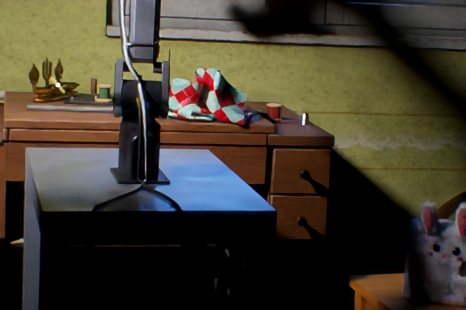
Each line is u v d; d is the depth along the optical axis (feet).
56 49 7.885
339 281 8.734
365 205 8.647
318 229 6.866
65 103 7.083
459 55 8.555
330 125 8.447
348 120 8.470
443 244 6.637
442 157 8.702
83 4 7.860
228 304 7.106
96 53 7.952
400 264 8.817
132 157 5.220
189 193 5.098
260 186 7.026
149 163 5.240
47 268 4.651
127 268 7.850
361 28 8.443
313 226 6.854
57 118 6.451
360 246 8.710
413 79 8.515
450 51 8.532
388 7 8.456
